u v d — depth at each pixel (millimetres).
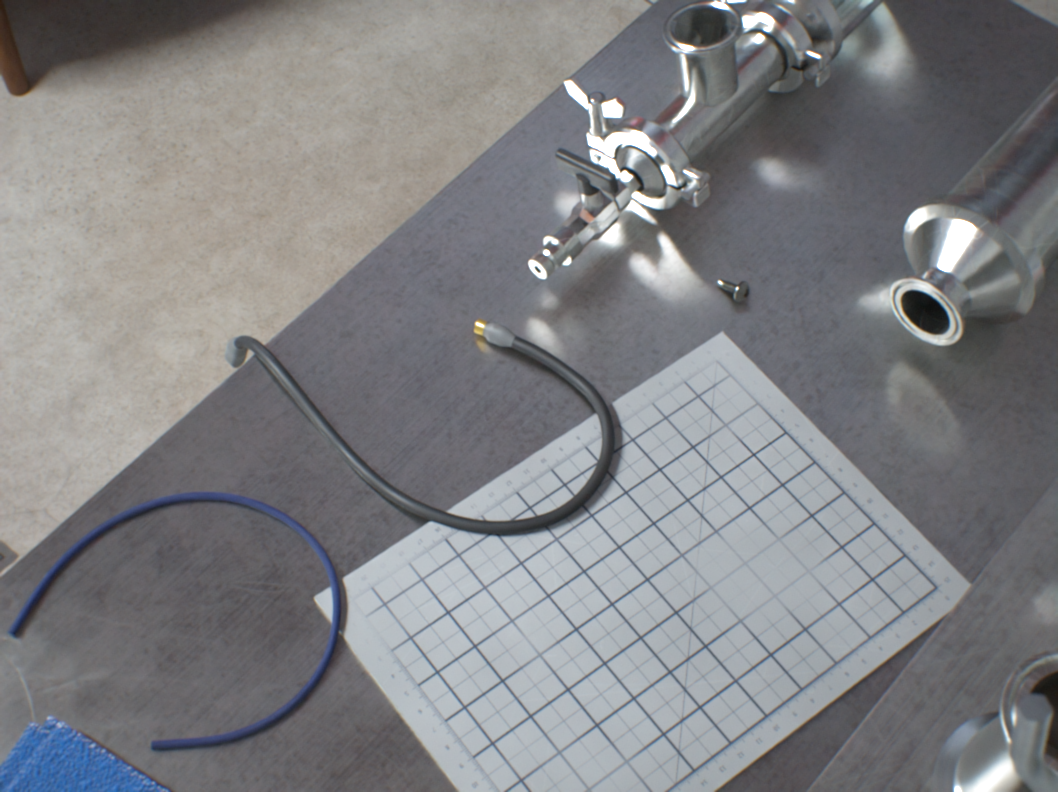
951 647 643
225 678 924
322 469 994
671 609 943
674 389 1020
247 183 2263
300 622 942
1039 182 1011
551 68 2375
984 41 1179
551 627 937
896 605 945
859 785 614
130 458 2036
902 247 1083
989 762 578
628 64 1166
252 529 973
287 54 2387
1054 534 669
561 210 1097
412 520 976
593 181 1022
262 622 942
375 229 2222
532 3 2442
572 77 1072
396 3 2441
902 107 1146
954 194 1006
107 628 939
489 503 978
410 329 1047
